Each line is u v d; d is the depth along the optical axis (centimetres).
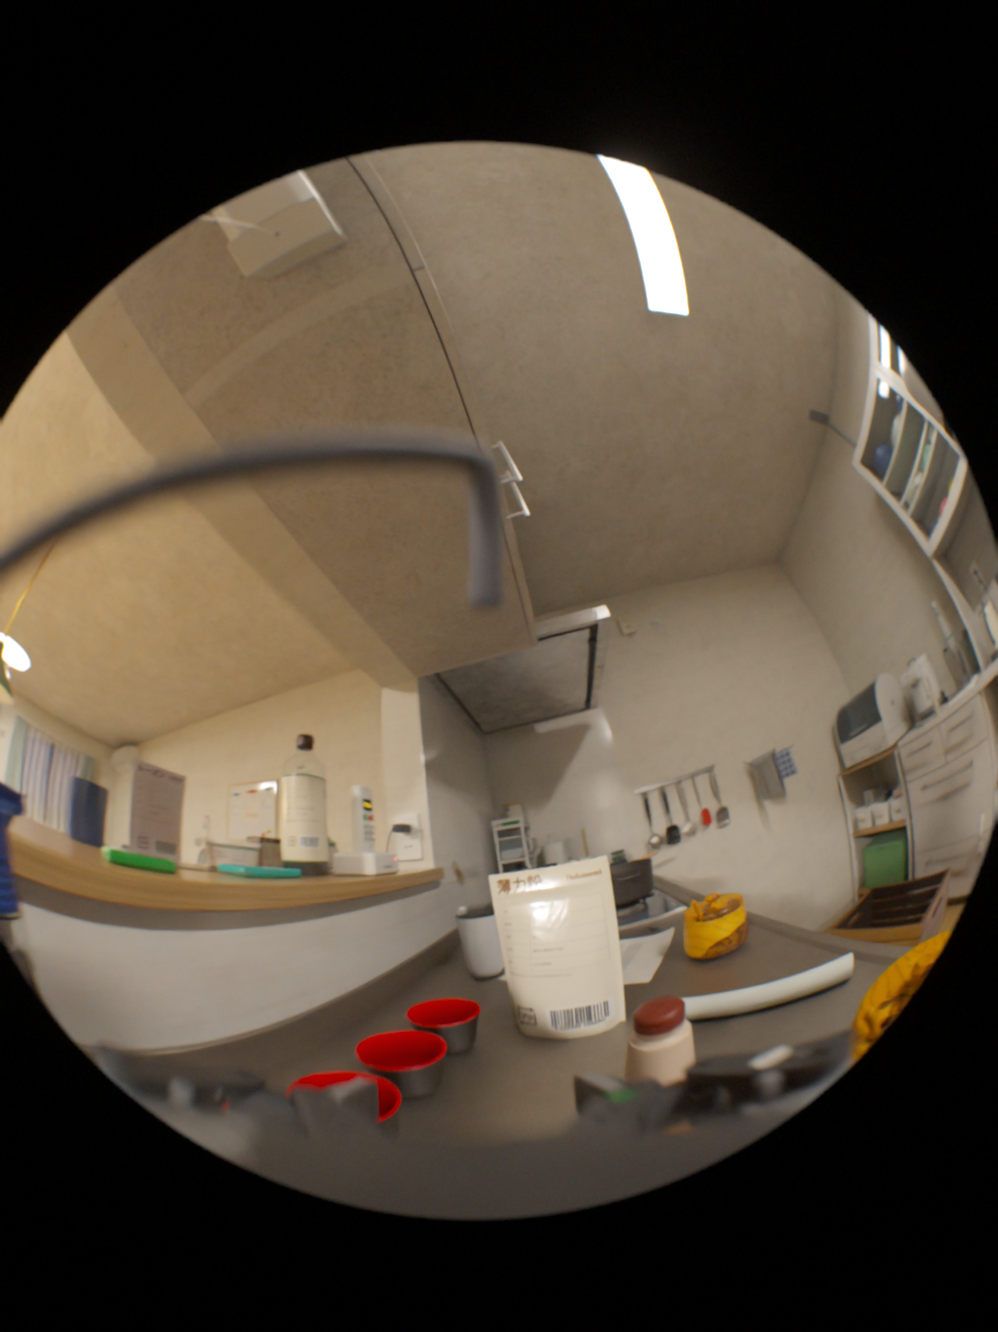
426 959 53.6
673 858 128.5
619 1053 16.1
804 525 130.2
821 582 131.8
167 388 19.4
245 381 25.1
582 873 33.2
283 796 51.6
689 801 137.8
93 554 87.9
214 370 21.3
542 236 31.6
